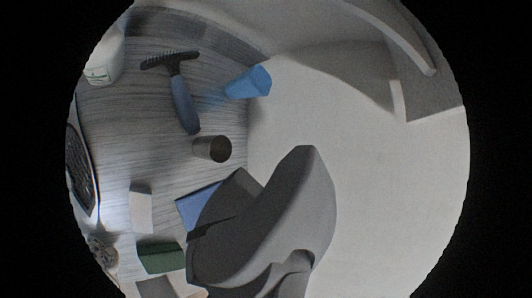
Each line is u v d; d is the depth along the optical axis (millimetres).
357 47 156
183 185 213
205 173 255
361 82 176
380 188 176
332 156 235
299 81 255
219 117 273
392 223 149
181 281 667
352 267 195
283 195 58
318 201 67
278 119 301
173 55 143
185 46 162
